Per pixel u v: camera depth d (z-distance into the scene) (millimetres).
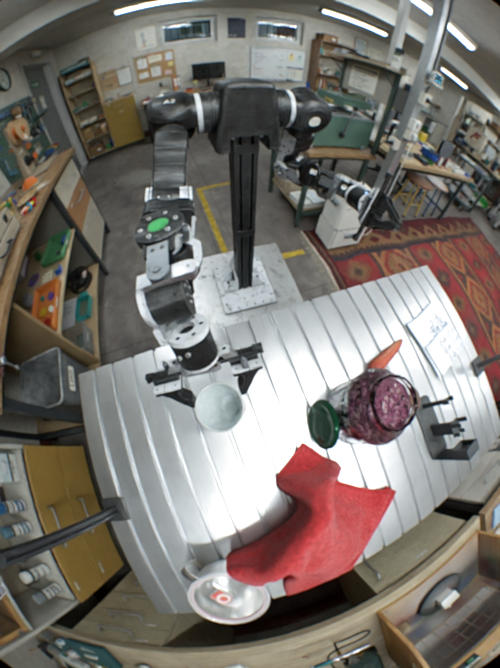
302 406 502
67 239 1043
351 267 1628
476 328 1438
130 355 1343
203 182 2091
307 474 414
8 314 480
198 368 284
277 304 951
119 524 370
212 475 439
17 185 881
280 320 589
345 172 2289
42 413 564
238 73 2288
